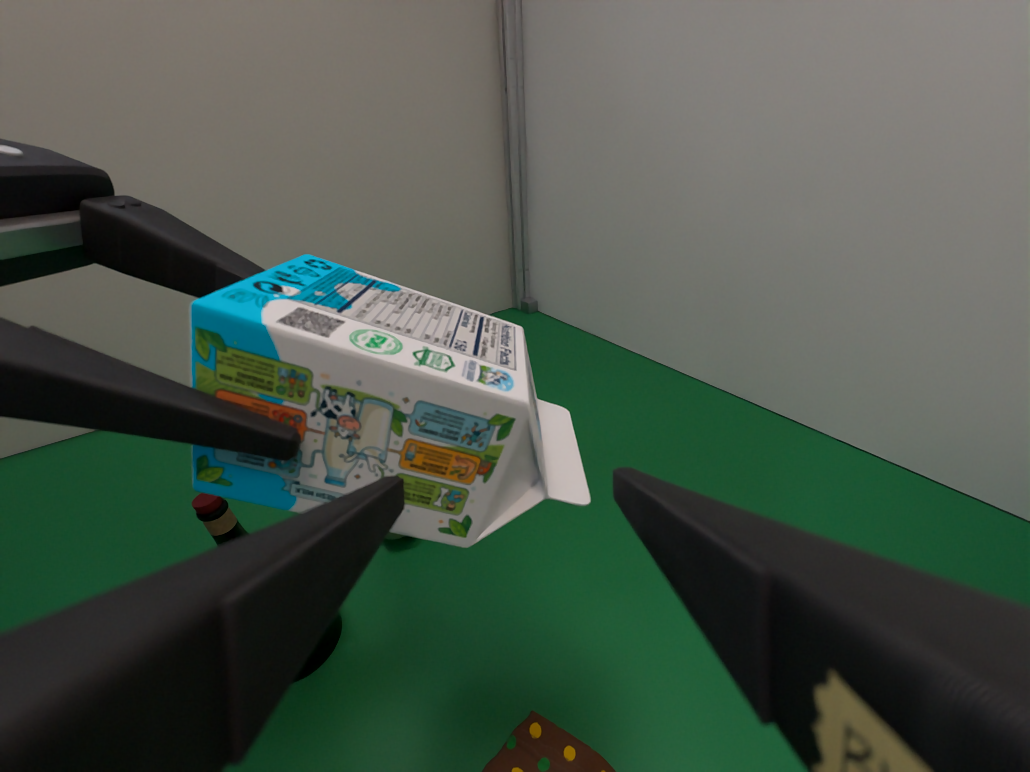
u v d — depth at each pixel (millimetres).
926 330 408
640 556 374
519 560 374
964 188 356
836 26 384
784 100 434
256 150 550
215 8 478
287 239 613
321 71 560
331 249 655
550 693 284
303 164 588
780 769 247
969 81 334
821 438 512
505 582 356
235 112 523
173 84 481
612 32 556
